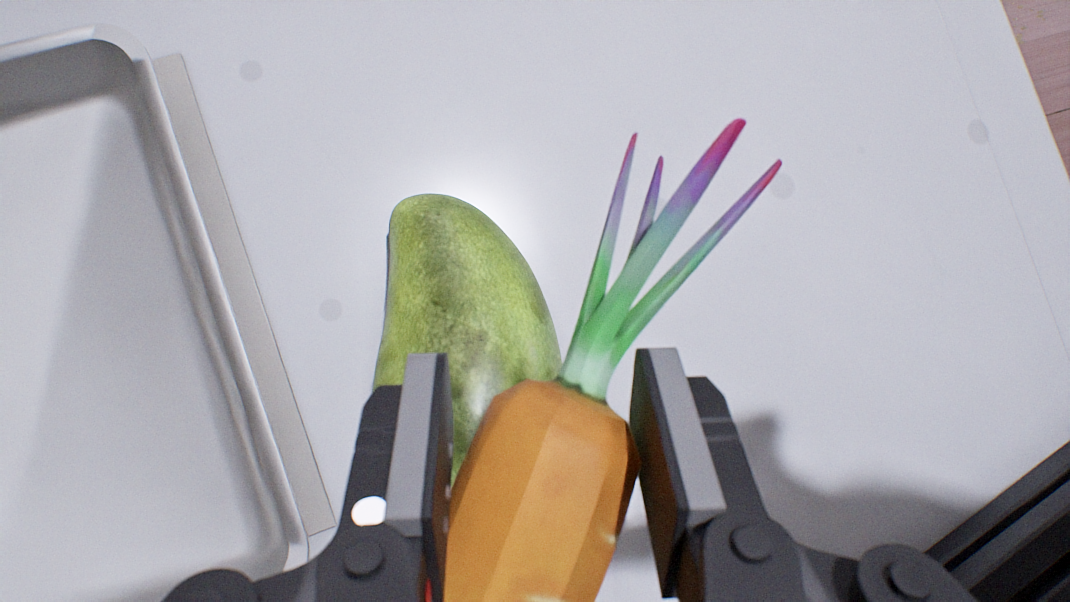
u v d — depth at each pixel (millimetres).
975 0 390
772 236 351
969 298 365
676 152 349
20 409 283
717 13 362
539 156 337
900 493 345
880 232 361
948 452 352
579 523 119
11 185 293
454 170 330
